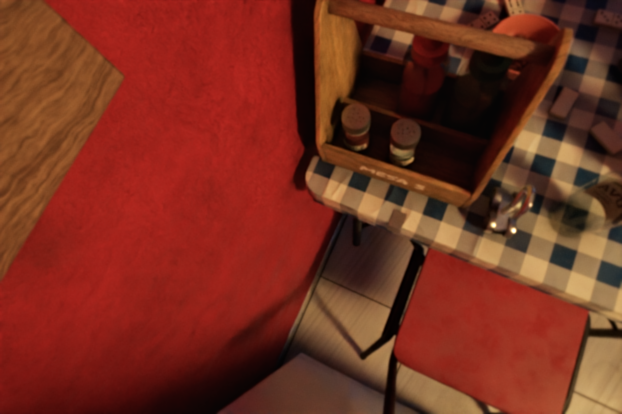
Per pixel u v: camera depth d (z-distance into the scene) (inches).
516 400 28.74
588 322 30.10
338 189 23.17
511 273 20.93
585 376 43.64
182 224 14.40
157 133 11.24
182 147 12.61
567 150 21.94
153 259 13.49
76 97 5.33
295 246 32.32
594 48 23.38
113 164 10.11
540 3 24.70
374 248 50.78
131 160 10.67
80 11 7.76
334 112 21.51
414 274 32.79
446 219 21.82
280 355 45.69
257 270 25.08
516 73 21.80
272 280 29.54
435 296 31.50
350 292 49.67
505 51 13.57
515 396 28.82
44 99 4.93
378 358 47.10
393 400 24.14
